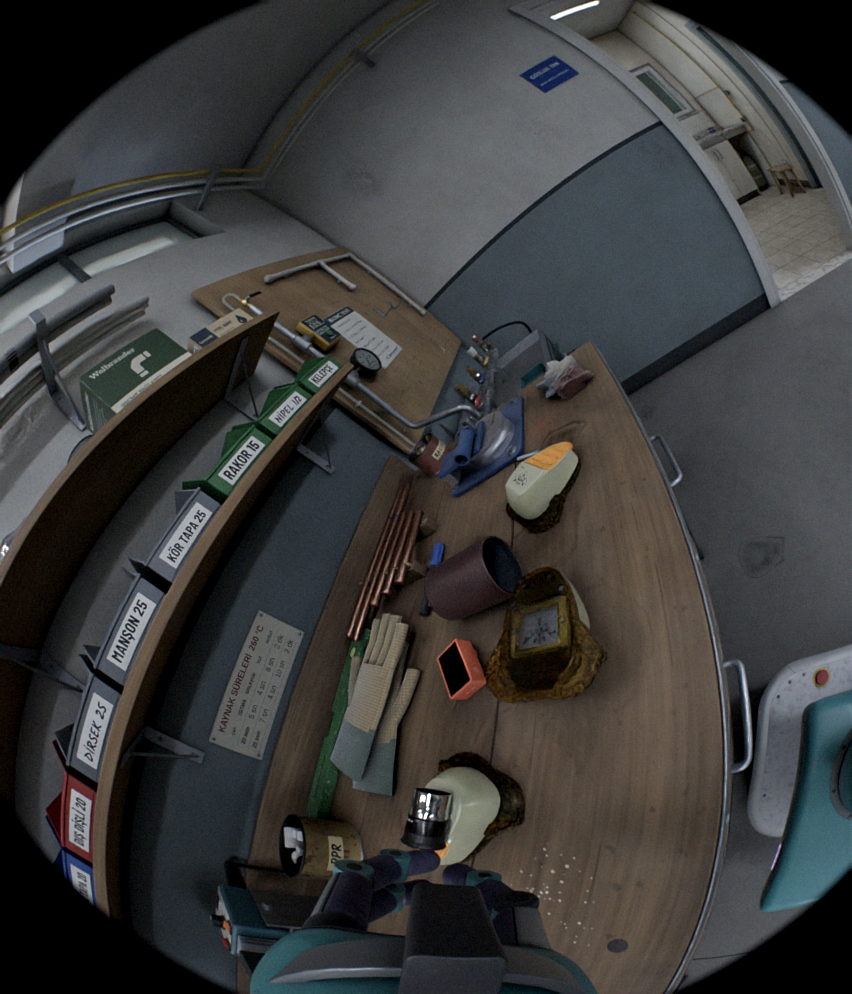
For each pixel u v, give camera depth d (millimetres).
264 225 958
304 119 674
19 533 124
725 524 898
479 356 1073
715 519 942
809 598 522
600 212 993
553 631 240
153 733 260
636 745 160
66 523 215
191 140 400
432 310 1559
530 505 376
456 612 350
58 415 287
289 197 1054
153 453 414
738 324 1165
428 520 595
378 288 1276
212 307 617
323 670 512
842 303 547
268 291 783
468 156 889
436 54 395
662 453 1309
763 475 833
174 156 412
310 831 223
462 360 1601
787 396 824
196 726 324
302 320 783
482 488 559
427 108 682
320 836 222
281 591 550
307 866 176
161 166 405
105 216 334
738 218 720
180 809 214
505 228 1162
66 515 212
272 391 545
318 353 772
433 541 587
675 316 1281
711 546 908
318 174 964
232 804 282
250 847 241
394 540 625
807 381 742
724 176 1266
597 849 117
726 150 978
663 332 1371
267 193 1014
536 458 407
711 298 1127
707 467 1069
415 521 592
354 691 405
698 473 1096
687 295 1170
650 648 201
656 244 1028
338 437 815
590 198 951
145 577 324
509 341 1632
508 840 163
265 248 905
